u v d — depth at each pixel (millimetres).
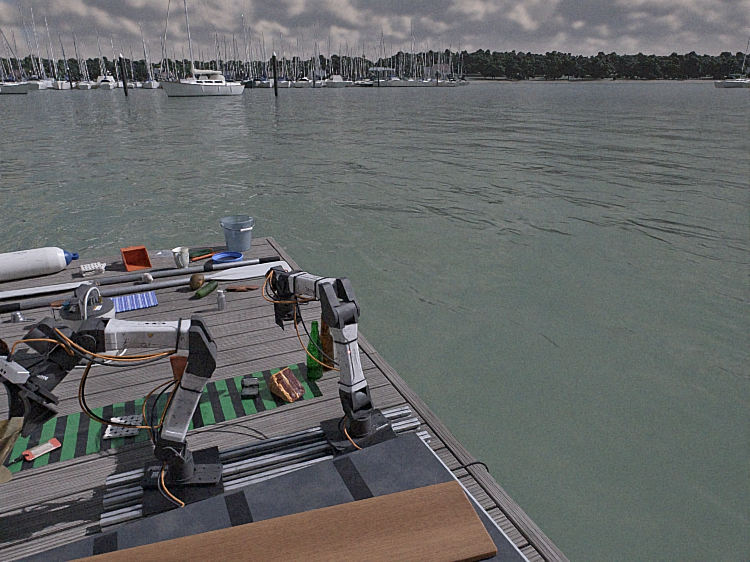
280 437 1519
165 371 1925
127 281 2788
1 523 1264
